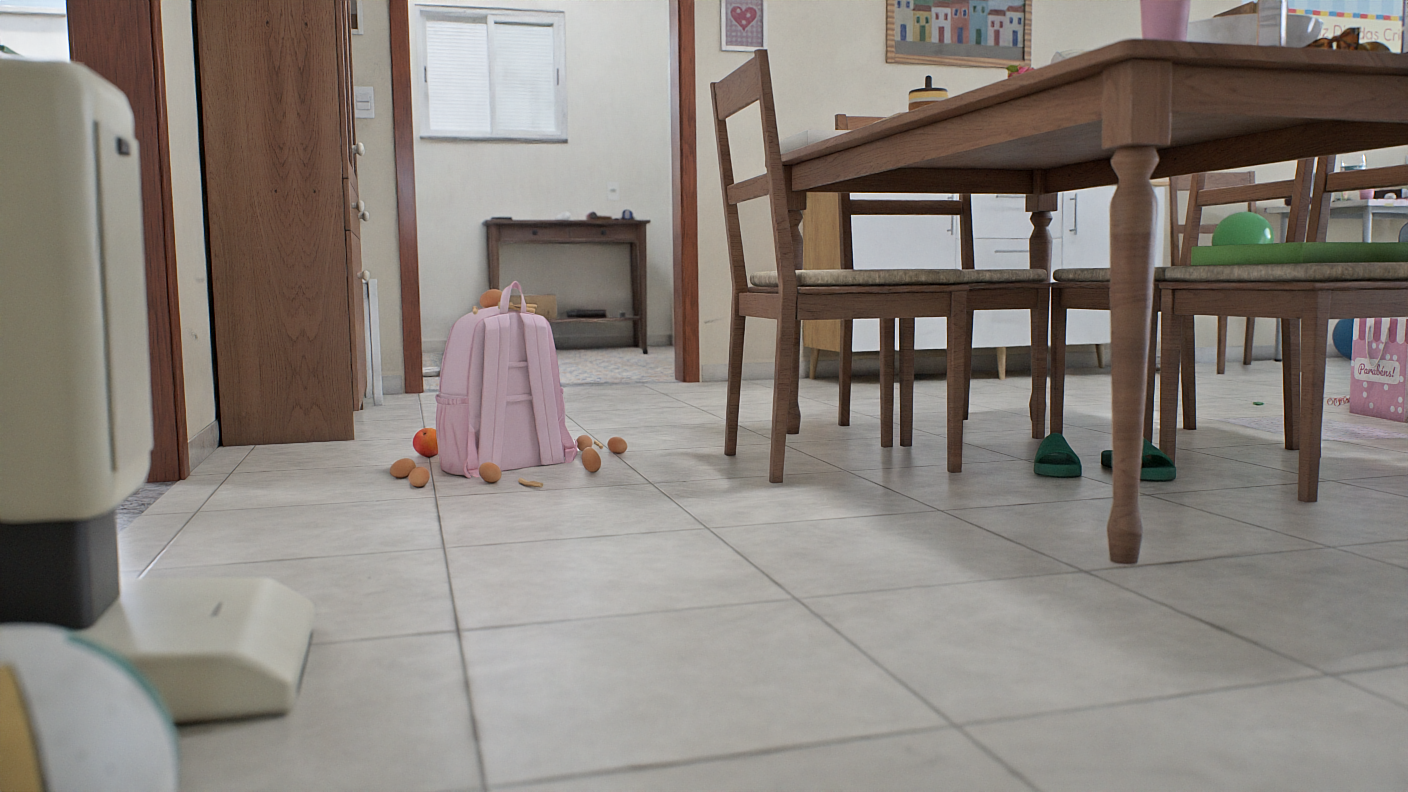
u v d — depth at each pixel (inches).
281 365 117.96
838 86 184.73
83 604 44.32
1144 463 94.58
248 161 115.10
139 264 48.16
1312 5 208.34
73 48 91.74
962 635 52.68
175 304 96.32
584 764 39.17
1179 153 103.84
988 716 42.96
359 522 79.30
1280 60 62.58
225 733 42.24
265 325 117.14
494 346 97.47
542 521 78.84
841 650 50.80
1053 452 100.26
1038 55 194.04
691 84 177.51
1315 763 38.38
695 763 39.12
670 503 84.58
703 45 177.92
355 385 120.27
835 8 183.24
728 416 106.65
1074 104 68.13
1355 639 51.26
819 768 38.59
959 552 68.45
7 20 293.66
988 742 40.54
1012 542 70.82
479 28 268.89
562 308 276.27
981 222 175.04
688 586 61.72
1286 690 45.15
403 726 42.72
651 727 42.34
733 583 62.21
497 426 98.26
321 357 118.97
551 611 57.38
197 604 48.89
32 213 41.41
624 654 50.65
